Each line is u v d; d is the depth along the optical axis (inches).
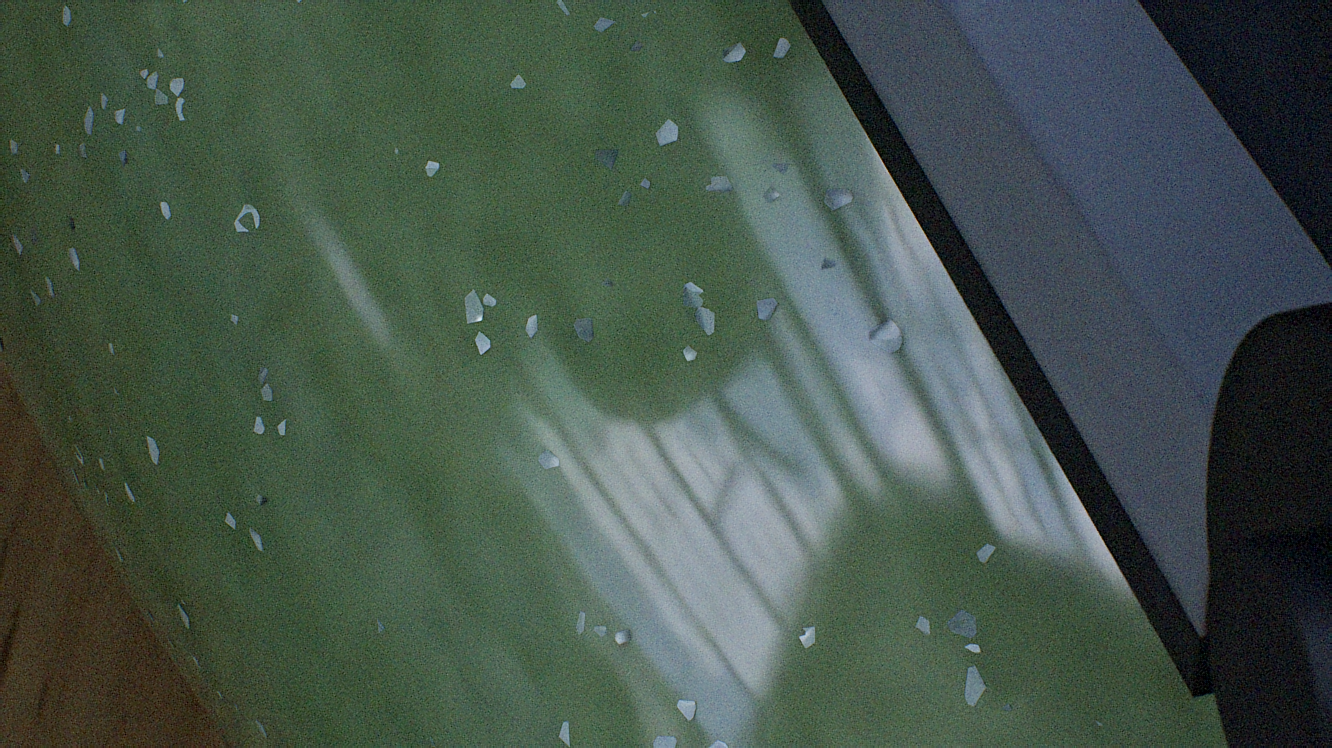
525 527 3.99
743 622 3.83
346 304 4.14
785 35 3.86
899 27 3.11
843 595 3.78
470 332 4.02
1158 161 2.79
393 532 4.13
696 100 3.89
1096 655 3.68
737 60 3.88
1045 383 2.90
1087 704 3.68
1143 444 2.69
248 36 4.24
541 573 3.98
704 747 3.87
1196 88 2.87
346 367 4.15
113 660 11.03
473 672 4.08
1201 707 3.66
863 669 3.77
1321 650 2.16
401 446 4.10
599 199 3.93
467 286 4.02
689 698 3.88
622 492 3.90
